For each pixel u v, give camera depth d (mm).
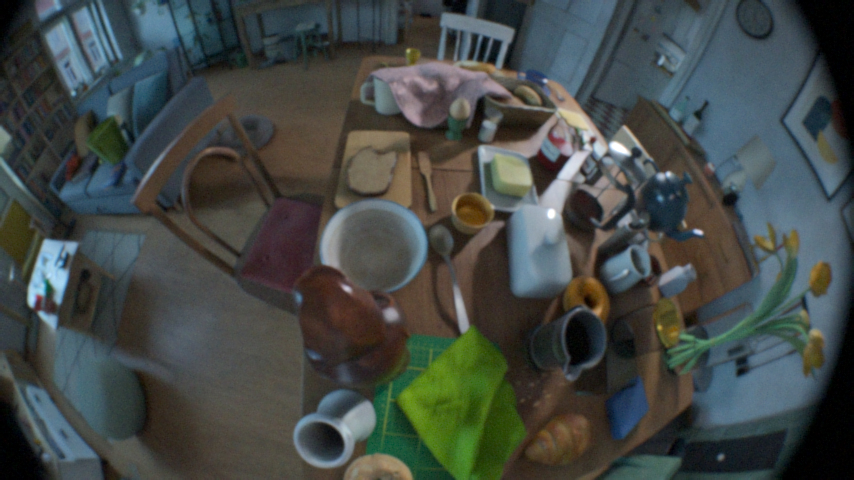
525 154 578
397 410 287
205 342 896
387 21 2450
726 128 629
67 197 778
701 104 788
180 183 1173
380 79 582
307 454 147
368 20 2440
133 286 945
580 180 553
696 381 613
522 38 2236
